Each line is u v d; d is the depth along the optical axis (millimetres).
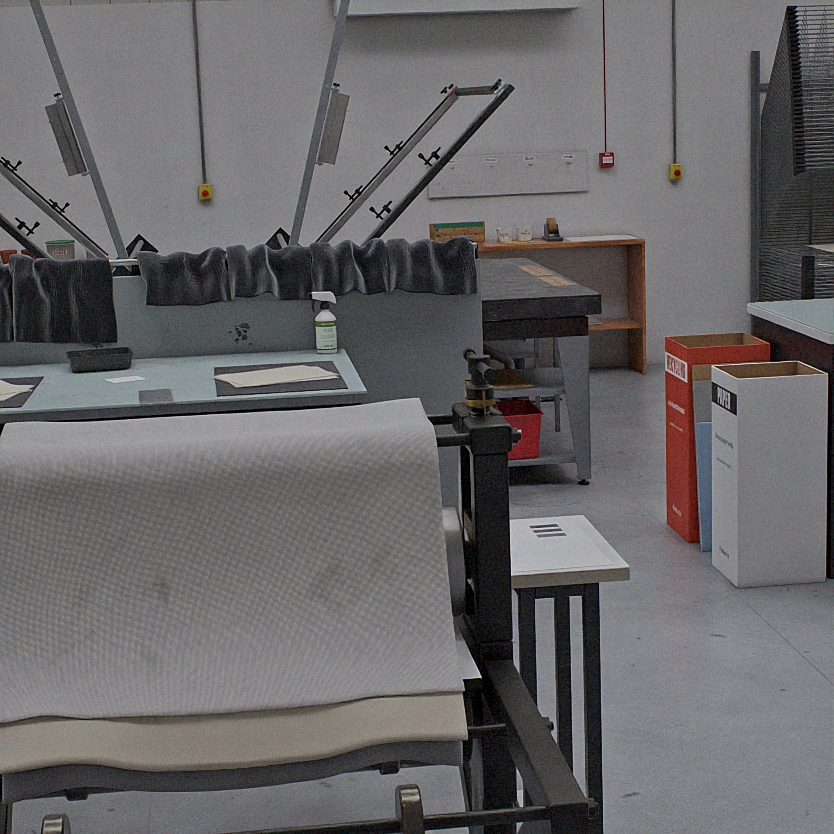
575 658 5222
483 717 2851
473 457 2765
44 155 10094
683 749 4469
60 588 2645
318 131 7496
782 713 4699
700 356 6361
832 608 5624
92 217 10198
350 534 2703
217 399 4940
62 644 2618
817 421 5813
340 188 10351
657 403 9440
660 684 4965
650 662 5160
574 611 5697
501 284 7856
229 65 10130
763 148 10514
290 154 10274
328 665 2619
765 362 6389
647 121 10510
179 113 10147
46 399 5040
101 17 9987
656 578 6047
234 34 10100
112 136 10123
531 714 2580
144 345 5791
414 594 2687
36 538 2648
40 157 10094
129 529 2667
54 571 2648
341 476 2706
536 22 10310
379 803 4198
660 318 10758
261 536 2689
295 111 10230
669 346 6607
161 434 2804
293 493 2699
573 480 7633
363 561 2696
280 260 5782
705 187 10634
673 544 6492
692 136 10563
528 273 8299
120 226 10228
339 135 7489
